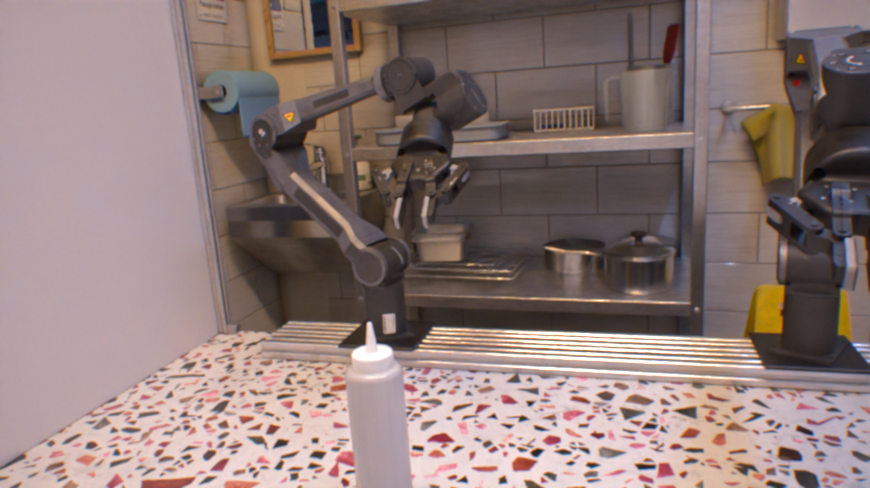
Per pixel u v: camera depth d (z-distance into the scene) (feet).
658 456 2.392
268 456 2.592
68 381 2.975
